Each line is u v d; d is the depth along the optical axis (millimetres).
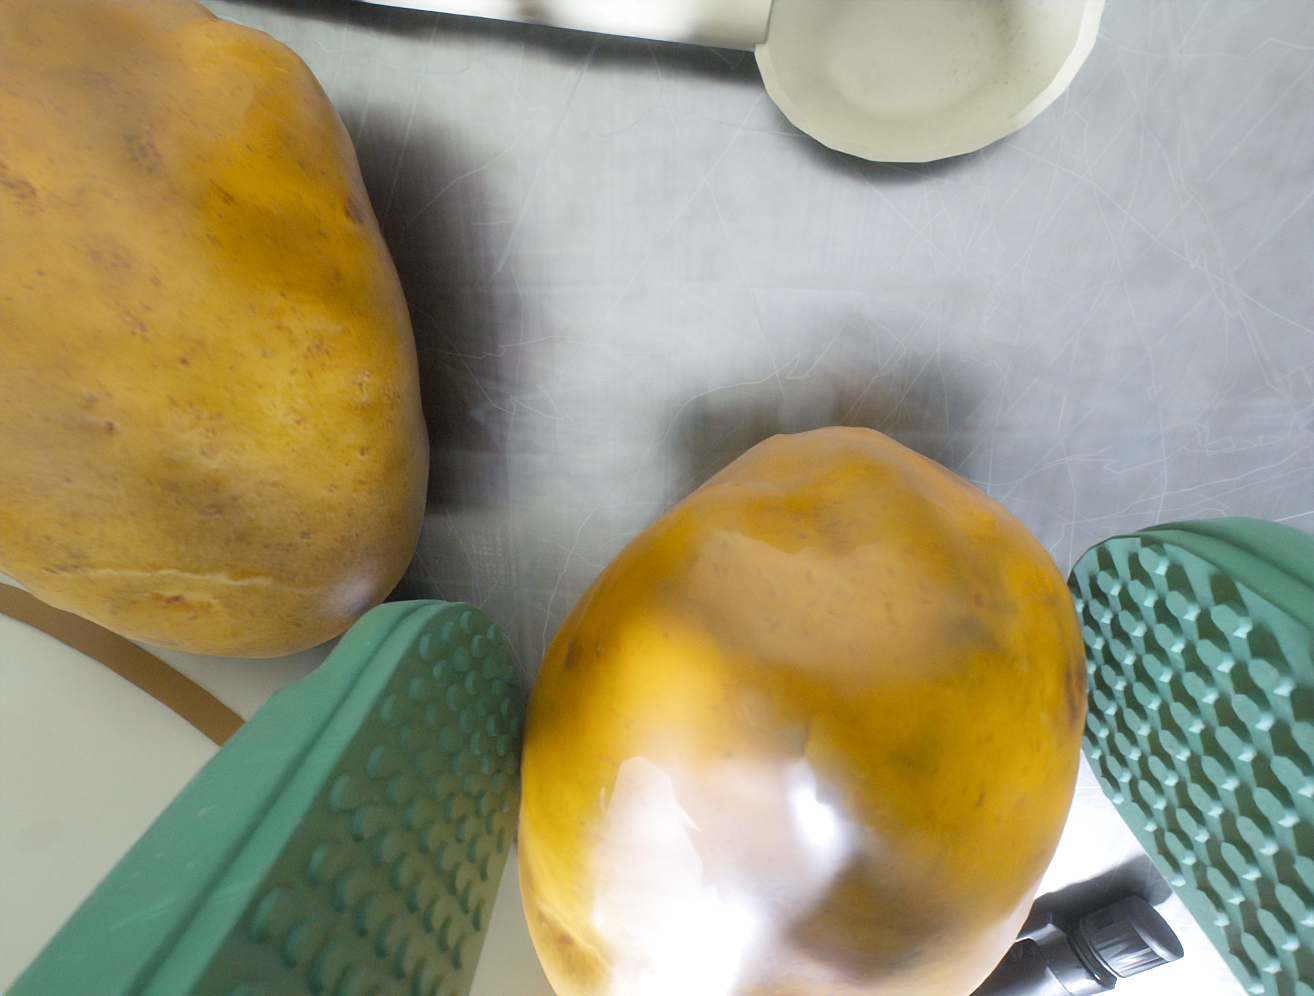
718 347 110
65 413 69
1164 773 56
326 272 87
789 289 103
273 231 81
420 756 56
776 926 58
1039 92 75
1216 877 51
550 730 66
